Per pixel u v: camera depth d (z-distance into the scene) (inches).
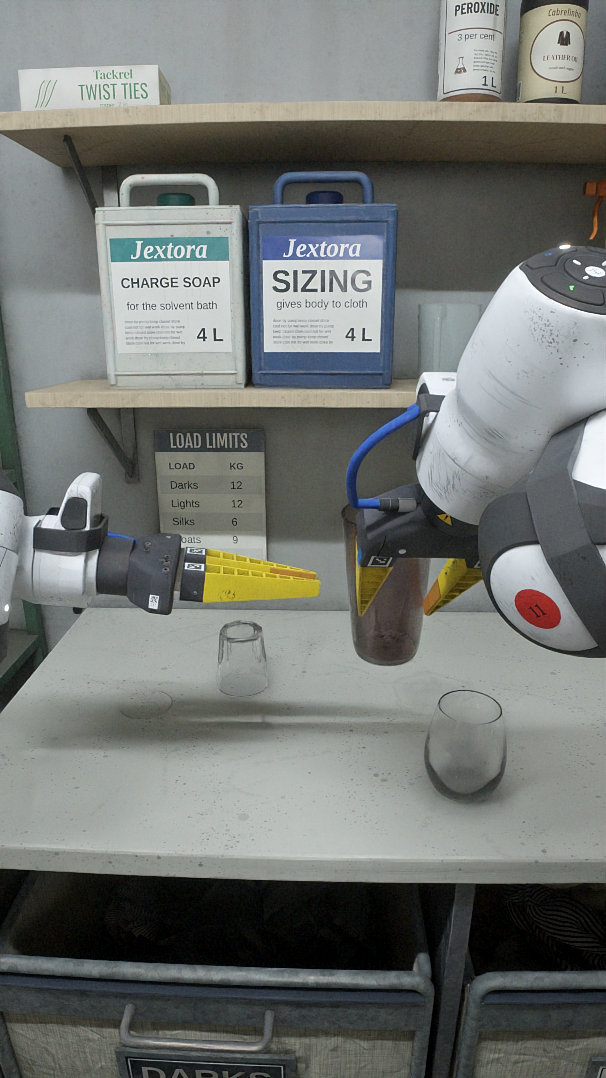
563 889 39.02
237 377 35.75
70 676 38.48
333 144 34.42
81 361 42.52
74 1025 30.19
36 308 41.51
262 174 38.61
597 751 31.50
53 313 41.58
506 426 14.42
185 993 28.26
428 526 19.23
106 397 34.85
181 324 34.90
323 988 28.53
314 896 39.46
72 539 23.12
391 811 27.76
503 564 12.12
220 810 27.84
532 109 29.78
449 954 27.94
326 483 44.67
